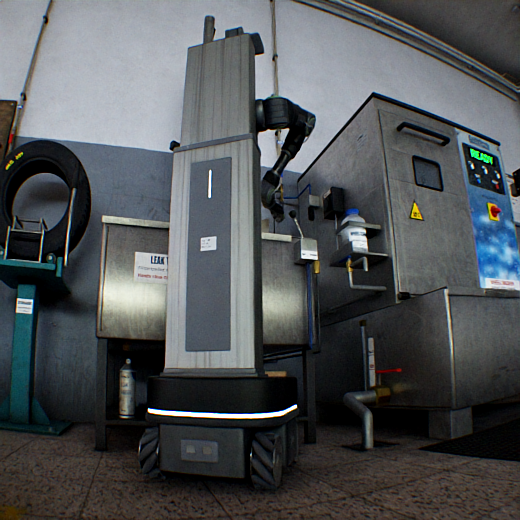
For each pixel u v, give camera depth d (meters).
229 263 1.022
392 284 1.669
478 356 1.337
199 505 0.752
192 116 1.187
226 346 0.973
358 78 3.291
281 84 2.972
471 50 4.035
